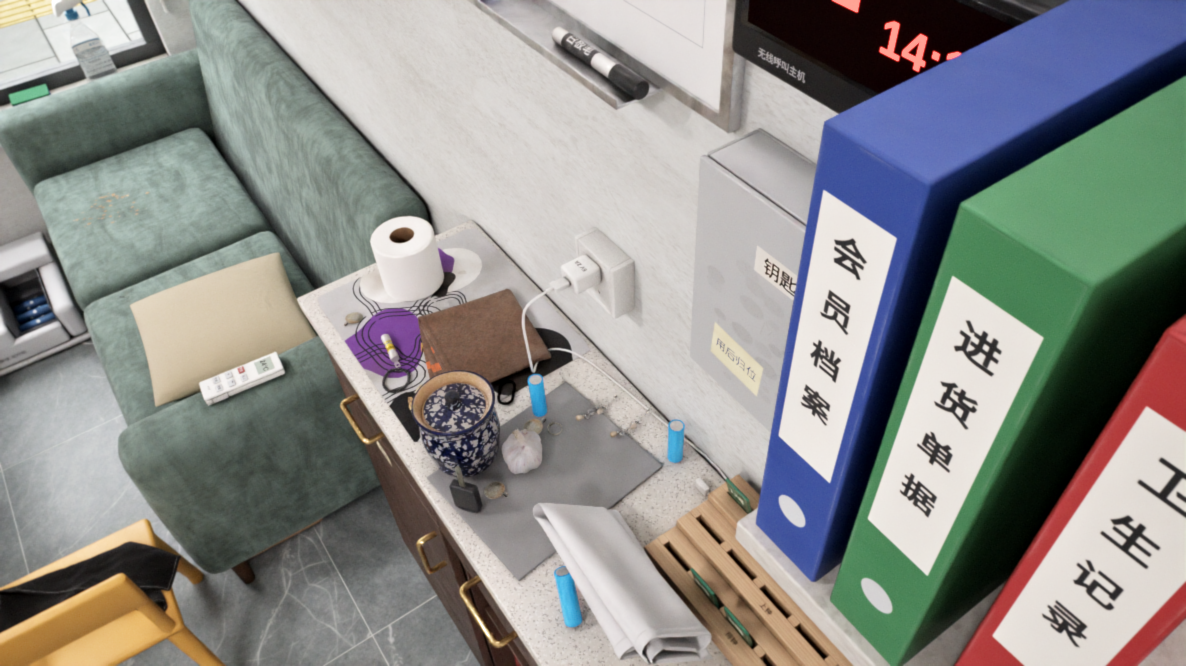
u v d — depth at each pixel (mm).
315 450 1797
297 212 2159
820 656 942
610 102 831
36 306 2619
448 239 1511
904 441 397
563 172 1153
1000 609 393
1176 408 273
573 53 890
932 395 367
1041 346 306
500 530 1107
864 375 400
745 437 1060
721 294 816
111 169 2462
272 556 2053
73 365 2505
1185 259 322
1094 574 335
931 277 366
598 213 1121
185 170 2443
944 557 411
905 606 460
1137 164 319
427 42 1355
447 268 1459
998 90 357
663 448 1190
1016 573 373
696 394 1120
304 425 1736
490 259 1471
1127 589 324
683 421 1192
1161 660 500
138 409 1849
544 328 1354
